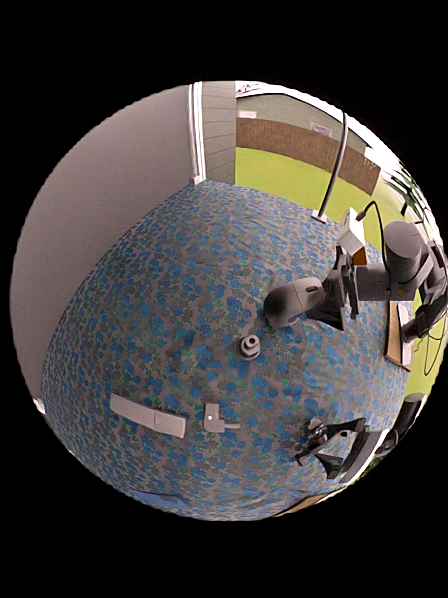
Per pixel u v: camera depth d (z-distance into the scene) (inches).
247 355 9.87
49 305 11.11
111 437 8.33
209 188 23.98
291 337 13.11
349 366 11.67
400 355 10.69
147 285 15.34
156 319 13.79
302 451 8.52
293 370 11.90
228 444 9.27
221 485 7.06
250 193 23.09
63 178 5.46
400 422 2.81
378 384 10.36
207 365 12.17
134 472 6.61
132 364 11.93
